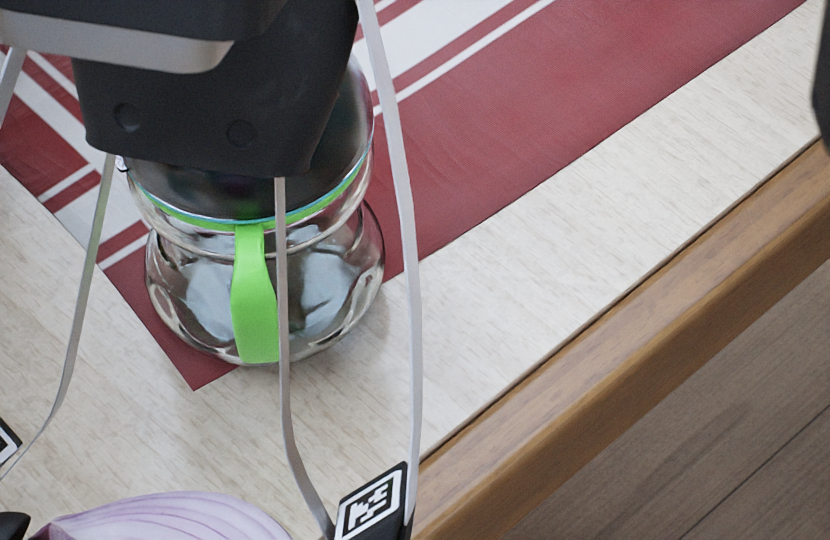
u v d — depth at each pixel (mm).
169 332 667
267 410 649
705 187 698
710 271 677
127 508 528
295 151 460
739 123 715
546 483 658
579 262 681
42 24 381
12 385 657
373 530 479
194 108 453
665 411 1551
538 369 657
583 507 1503
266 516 524
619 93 724
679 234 686
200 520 525
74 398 653
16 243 692
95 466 638
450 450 638
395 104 465
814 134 711
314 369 658
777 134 712
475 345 661
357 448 639
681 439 1536
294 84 451
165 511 527
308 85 453
